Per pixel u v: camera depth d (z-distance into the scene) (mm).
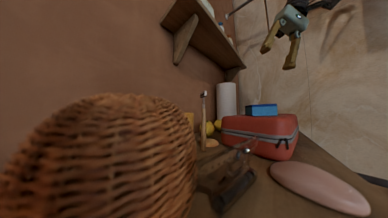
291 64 248
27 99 136
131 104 92
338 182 89
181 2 264
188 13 299
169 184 77
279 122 171
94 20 206
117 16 242
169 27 355
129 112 86
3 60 120
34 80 142
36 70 144
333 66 551
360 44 471
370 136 442
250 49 970
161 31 349
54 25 159
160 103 114
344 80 516
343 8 515
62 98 167
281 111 765
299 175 106
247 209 91
